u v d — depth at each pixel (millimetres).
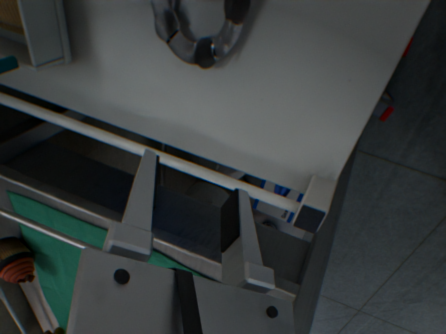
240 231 163
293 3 221
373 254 1196
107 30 279
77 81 323
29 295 617
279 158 300
